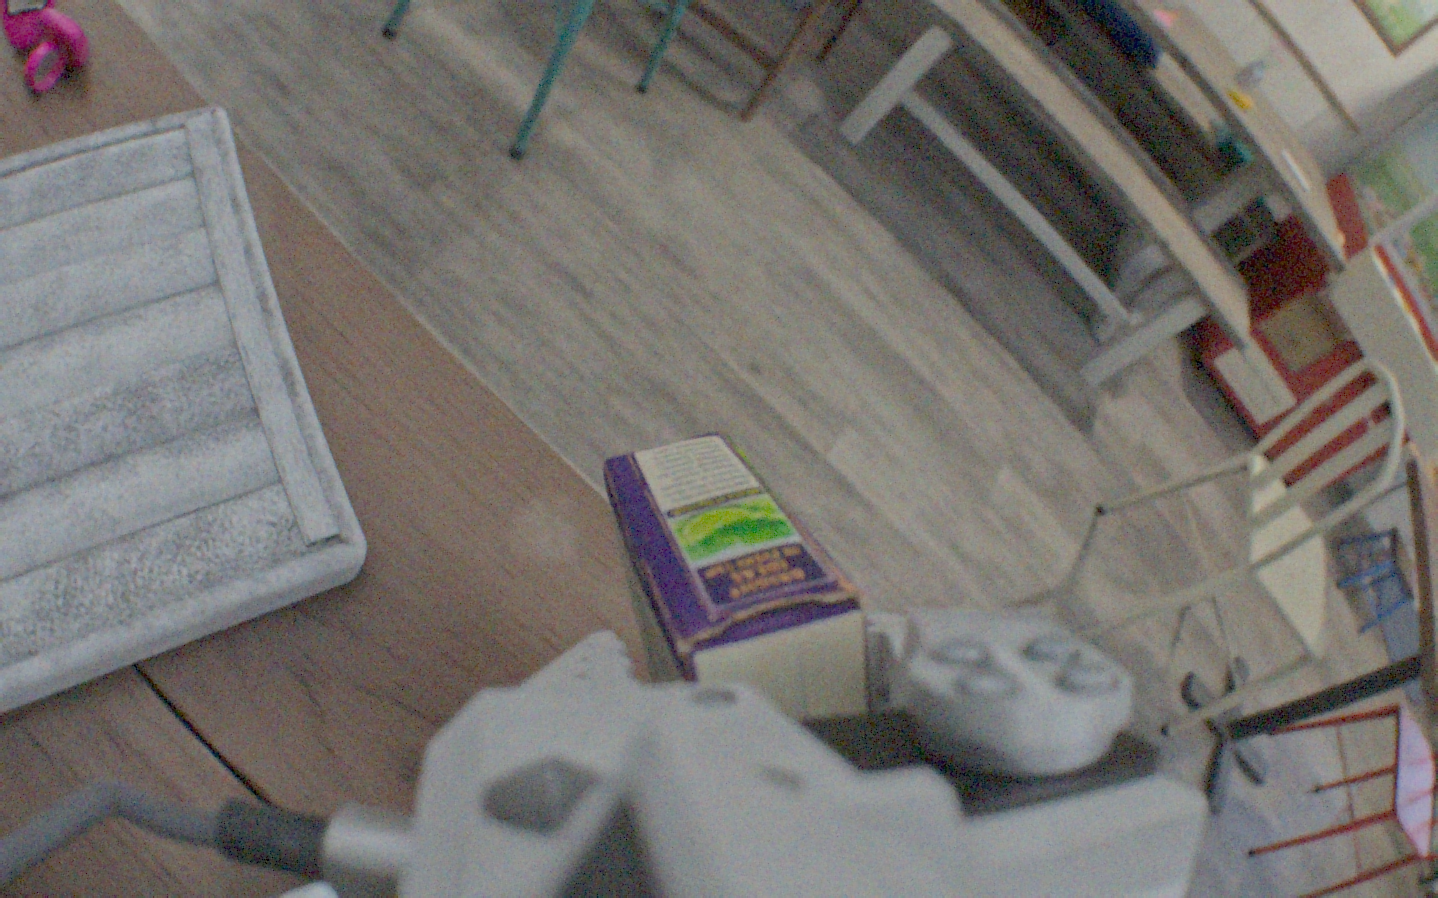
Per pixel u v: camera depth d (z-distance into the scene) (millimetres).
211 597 206
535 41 1669
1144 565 1958
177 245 239
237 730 215
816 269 1776
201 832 73
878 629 140
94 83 264
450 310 1308
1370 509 3067
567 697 80
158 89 280
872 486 1594
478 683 261
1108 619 1798
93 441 203
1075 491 1921
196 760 204
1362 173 2328
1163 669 1839
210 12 1288
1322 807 2048
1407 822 1449
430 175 1394
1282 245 2489
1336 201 2304
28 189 213
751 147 1851
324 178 1284
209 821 73
